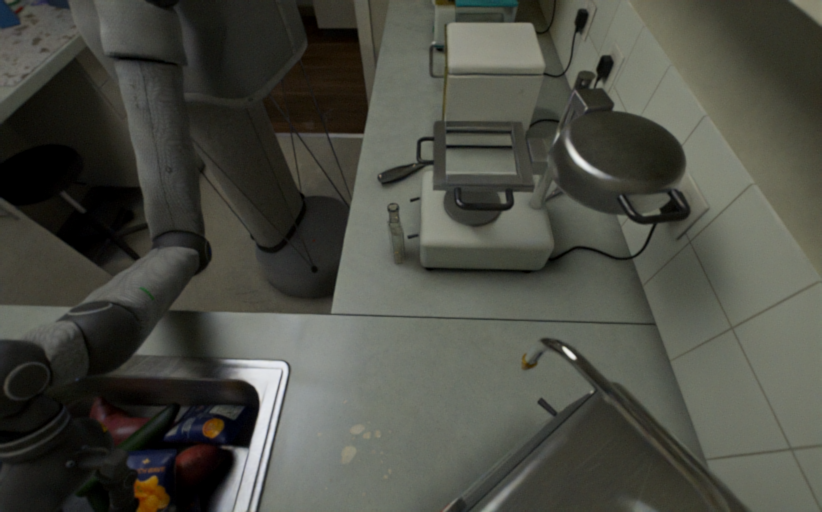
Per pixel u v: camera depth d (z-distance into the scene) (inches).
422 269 28.91
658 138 16.28
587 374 10.80
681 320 23.39
